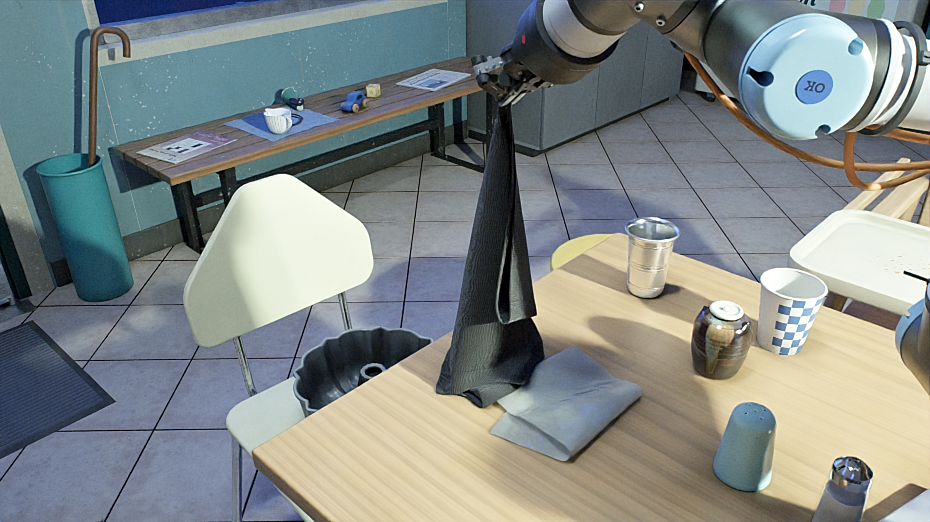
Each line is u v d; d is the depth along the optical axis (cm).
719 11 46.3
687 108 423.0
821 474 73.3
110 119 246.3
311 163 300.8
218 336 124.1
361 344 131.2
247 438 120.1
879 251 111.1
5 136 225.0
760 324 91.5
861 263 107.9
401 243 277.8
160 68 252.9
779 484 72.2
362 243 140.0
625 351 91.8
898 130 45.5
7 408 195.1
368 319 232.1
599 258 113.1
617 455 75.9
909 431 78.6
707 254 267.9
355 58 312.4
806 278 91.2
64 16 225.9
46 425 189.0
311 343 220.9
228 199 238.7
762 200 309.3
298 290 132.7
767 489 71.6
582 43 54.8
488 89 65.8
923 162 51.5
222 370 209.6
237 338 128.0
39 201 238.4
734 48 41.3
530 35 57.7
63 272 250.6
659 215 297.4
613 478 73.1
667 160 351.0
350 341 130.3
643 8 48.3
